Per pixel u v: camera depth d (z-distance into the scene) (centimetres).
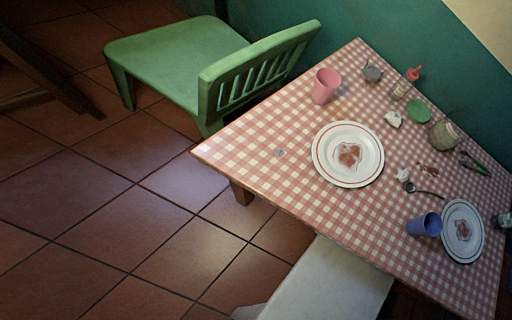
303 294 76.7
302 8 96.7
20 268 72.1
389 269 65.4
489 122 103.6
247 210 109.7
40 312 71.2
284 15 102.9
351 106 79.3
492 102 95.4
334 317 79.1
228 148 54.7
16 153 79.6
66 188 82.7
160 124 103.7
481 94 94.6
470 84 93.1
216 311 91.9
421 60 93.5
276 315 71.0
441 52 87.7
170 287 87.6
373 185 72.6
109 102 97.2
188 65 83.0
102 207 85.7
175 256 91.3
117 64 73.4
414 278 68.6
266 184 56.3
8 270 70.9
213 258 97.1
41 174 80.9
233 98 81.0
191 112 79.1
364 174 70.8
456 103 102.8
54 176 82.3
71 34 98.5
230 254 100.5
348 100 79.6
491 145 113.6
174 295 87.4
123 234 86.0
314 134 68.0
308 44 85.3
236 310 92.8
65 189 82.5
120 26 109.0
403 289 116.2
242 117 58.9
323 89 64.3
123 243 85.3
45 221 77.8
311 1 92.7
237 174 53.8
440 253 77.1
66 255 77.6
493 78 87.5
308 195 60.8
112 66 77.6
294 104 68.1
